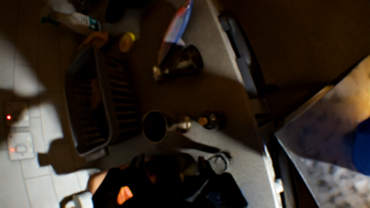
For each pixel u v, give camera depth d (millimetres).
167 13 516
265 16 1189
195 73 474
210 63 453
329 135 419
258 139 399
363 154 325
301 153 458
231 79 427
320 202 421
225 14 697
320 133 432
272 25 1169
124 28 608
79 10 790
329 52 983
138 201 147
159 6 531
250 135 407
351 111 385
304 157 453
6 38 474
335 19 935
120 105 497
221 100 440
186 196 148
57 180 530
